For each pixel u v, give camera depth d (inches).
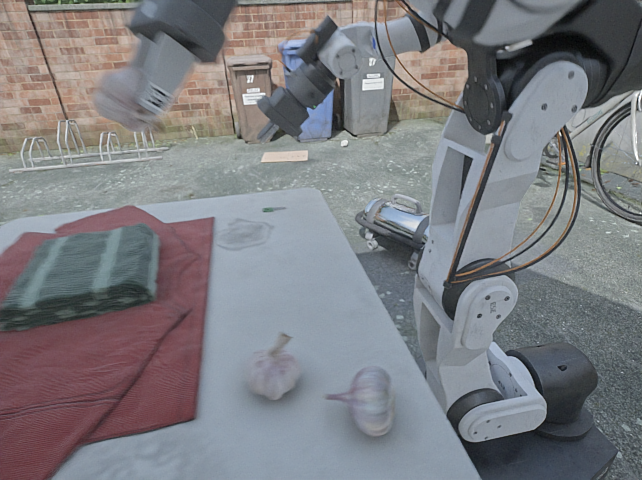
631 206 97.70
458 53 197.56
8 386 16.28
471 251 26.48
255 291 22.15
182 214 32.66
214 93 183.17
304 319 19.75
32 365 17.28
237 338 18.72
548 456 35.36
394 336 18.35
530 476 33.87
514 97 21.54
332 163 142.54
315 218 30.74
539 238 25.20
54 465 13.27
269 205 33.59
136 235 24.87
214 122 189.07
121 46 169.22
